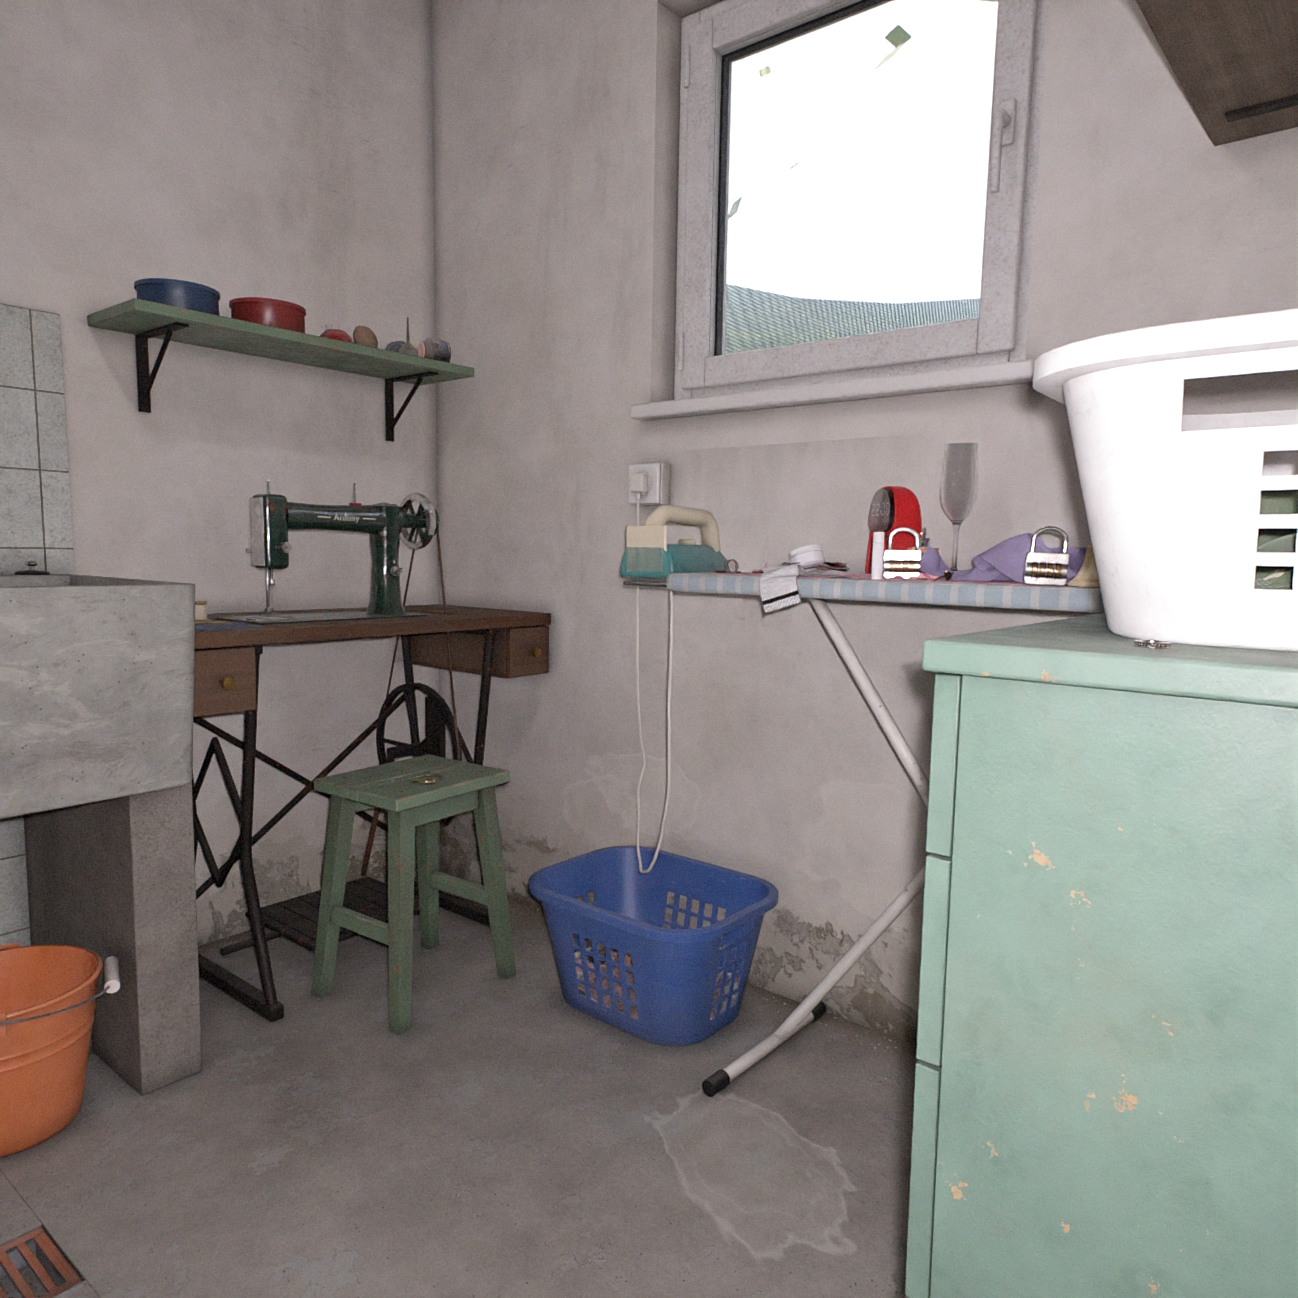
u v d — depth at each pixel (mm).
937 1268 685
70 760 1407
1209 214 1375
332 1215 1302
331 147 2241
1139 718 570
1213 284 1378
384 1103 1562
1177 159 1395
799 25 1863
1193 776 554
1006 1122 643
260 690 2218
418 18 2393
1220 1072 558
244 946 1984
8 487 1790
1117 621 690
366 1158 1422
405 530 2244
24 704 1352
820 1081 1646
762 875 1967
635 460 2101
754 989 1985
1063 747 600
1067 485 1525
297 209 2189
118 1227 1276
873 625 1762
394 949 1786
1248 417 925
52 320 1823
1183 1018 568
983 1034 649
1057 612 1550
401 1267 1211
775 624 1899
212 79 2022
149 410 1972
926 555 1491
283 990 1949
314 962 1931
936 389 1631
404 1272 1203
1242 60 1116
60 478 1855
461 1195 1345
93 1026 1692
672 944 1678
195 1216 1298
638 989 1747
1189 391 1407
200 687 1658
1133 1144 592
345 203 2280
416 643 2438
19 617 1334
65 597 1375
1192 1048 566
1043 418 1541
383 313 2385
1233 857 545
